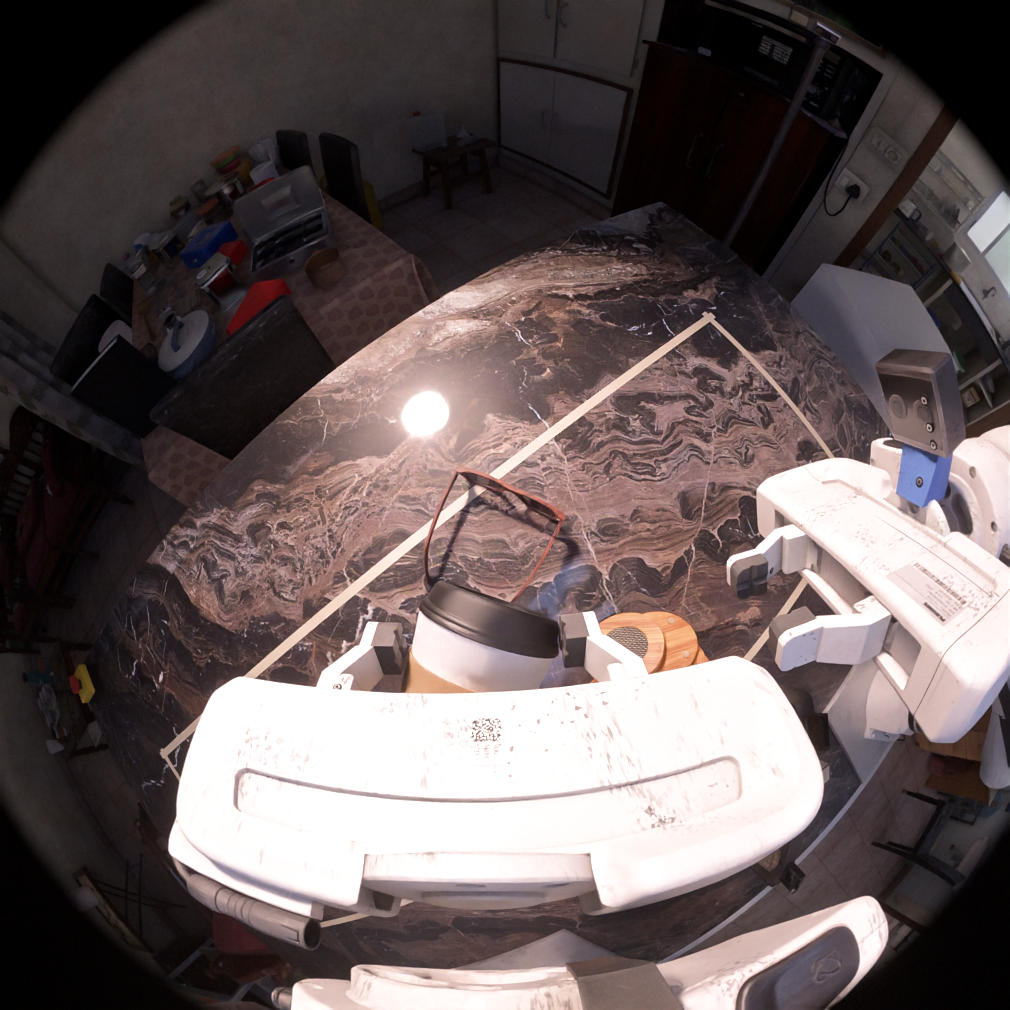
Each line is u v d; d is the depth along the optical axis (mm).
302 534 494
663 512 504
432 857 53
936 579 76
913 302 680
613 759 85
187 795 58
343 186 958
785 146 621
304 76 710
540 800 78
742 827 52
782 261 1164
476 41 928
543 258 613
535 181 1921
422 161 1674
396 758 87
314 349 758
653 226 652
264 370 683
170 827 340
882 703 374
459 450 523
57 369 638
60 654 783
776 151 335
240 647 453
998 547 66
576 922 344
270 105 759
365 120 1180
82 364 771
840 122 438
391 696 109
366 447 524
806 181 700
